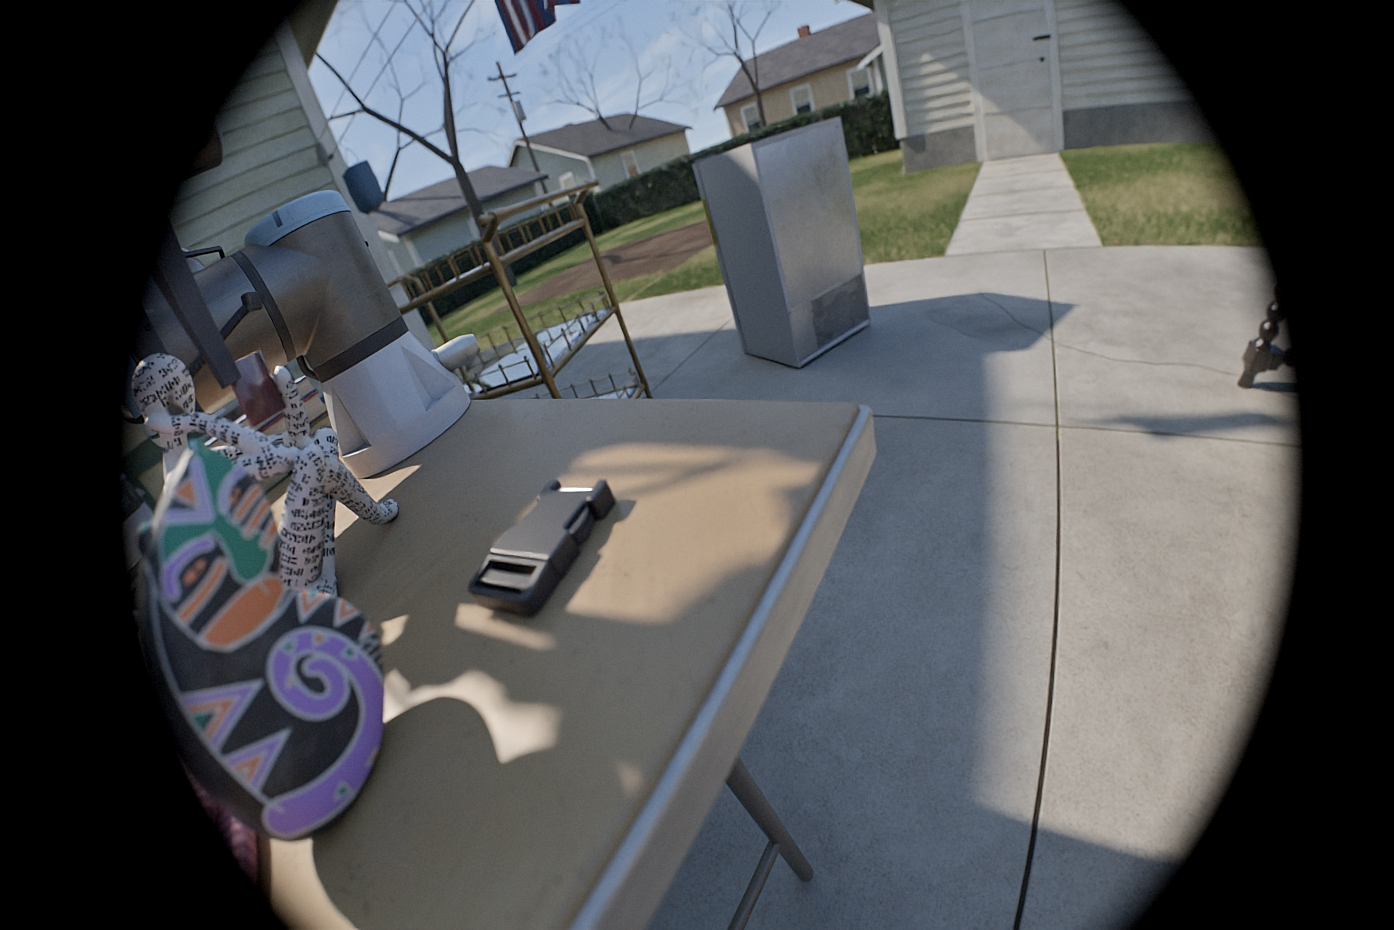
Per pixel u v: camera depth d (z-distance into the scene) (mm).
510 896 91
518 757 121
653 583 160
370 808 117
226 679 91
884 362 1817
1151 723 604
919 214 3532
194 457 97
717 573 154
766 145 1570
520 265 12094
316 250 296
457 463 312
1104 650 726
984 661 805
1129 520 902
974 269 2326
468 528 233
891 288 2448
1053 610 826
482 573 180
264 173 1998
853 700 839
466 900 92
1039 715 694
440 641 169
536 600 163
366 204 2054
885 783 707
